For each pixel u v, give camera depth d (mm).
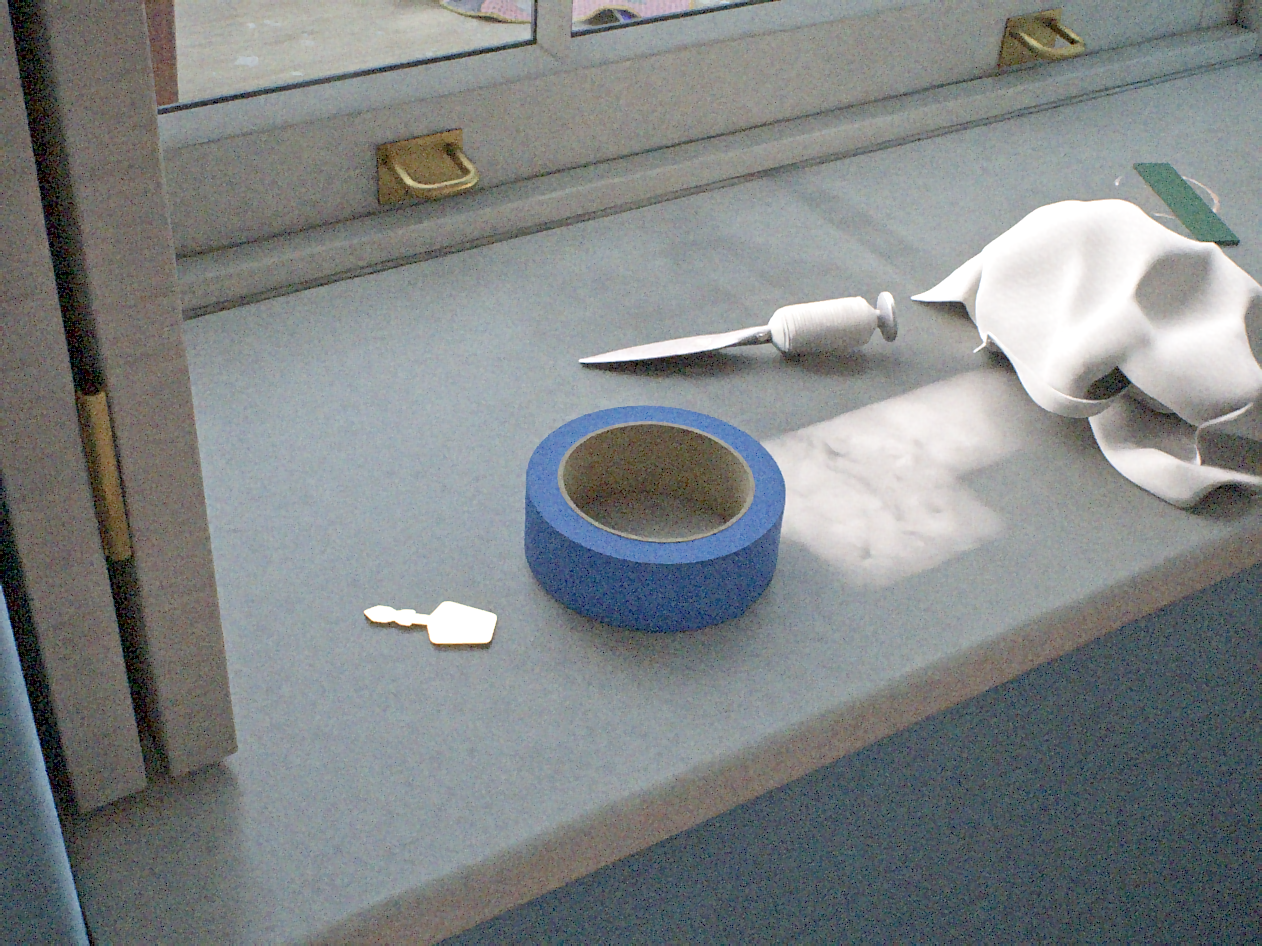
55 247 448
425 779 559
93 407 442
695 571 608
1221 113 1067
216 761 560
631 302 824
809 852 704
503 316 806
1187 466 702
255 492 681
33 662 502
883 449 733
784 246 881
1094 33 1085
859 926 774
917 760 712
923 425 749
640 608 617
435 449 713
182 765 543
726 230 892
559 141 891
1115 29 1094
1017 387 781
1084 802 840
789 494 702
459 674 601
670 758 574
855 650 624
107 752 520
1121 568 674
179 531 487
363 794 552
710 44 911
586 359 773
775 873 698
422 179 852
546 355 780
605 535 615
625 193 904
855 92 993
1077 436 751
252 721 576
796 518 689
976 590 657
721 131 951
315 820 541
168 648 511
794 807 675
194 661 520
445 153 851
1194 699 845
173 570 494
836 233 897
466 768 564
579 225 887
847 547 675
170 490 477
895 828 737
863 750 681
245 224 812
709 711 593
